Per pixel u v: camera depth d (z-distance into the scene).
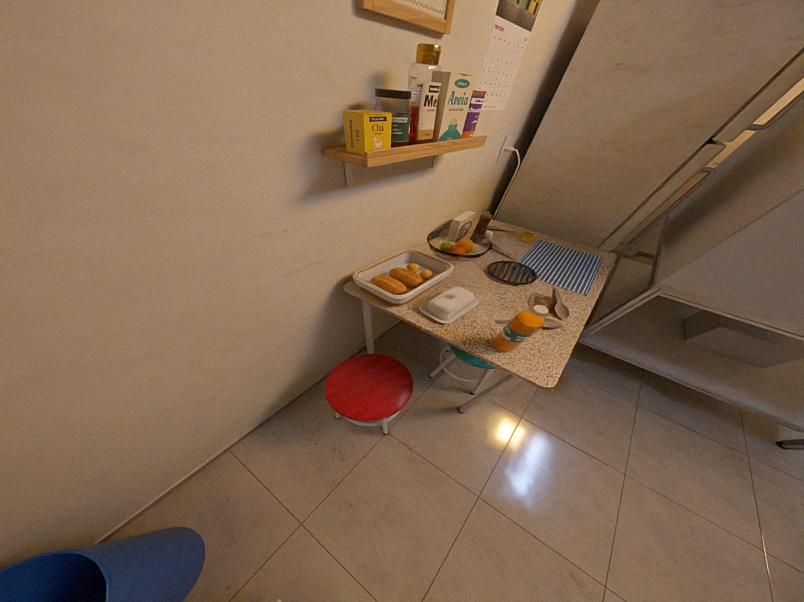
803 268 0.723
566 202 1.192
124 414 0.556
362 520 0.889
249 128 0.388
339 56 0.414
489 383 1.340
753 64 0.700
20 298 0.327
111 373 0.477
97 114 0.279
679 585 0.821
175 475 0.865
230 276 0.528
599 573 0.830
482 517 0.918
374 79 0.481
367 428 1.125
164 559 0.654
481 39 0.609
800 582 0.846
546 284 0.921
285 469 0.988
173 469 0.833
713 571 0.852
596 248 1.277
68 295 0.359
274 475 0.971
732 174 1.138
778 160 0.855
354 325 1.147
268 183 0.462
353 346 1.308
